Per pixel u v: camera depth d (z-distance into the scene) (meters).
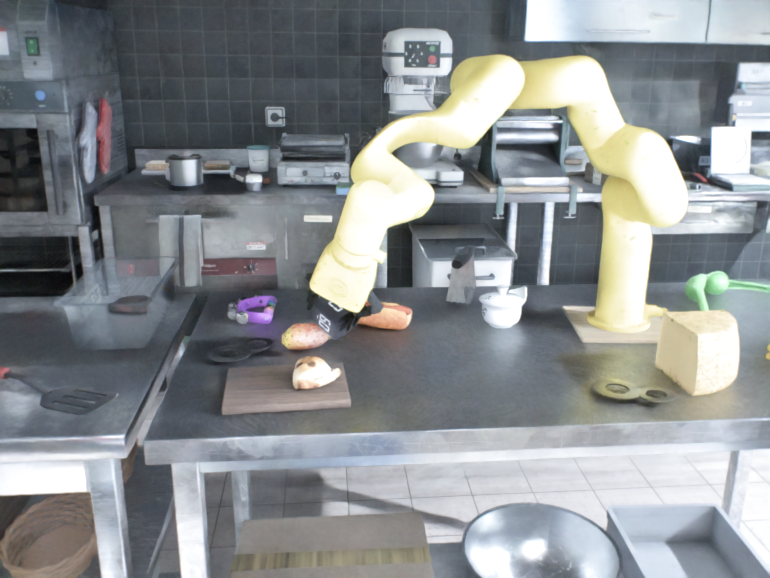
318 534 1.575
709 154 3.367
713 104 3.649
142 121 3.418
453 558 1.903
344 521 1.620
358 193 1.116
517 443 1.127
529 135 3.099
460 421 1.135
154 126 3.430
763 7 3.176
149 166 3.306
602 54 3.525
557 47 3.496
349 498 2.499
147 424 2.972
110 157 3.043
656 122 3.649
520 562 1.847
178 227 2.837
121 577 1.189
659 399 1.189
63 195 2.723
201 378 1.271
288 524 1.609
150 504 1.550
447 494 2.528
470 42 3.451
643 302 1.491
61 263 3.299
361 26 3.385
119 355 1.362
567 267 3.834
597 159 1.372
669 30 3.167
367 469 2.673
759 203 3.175
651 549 1.928
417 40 2.880
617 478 2.636
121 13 3.273
